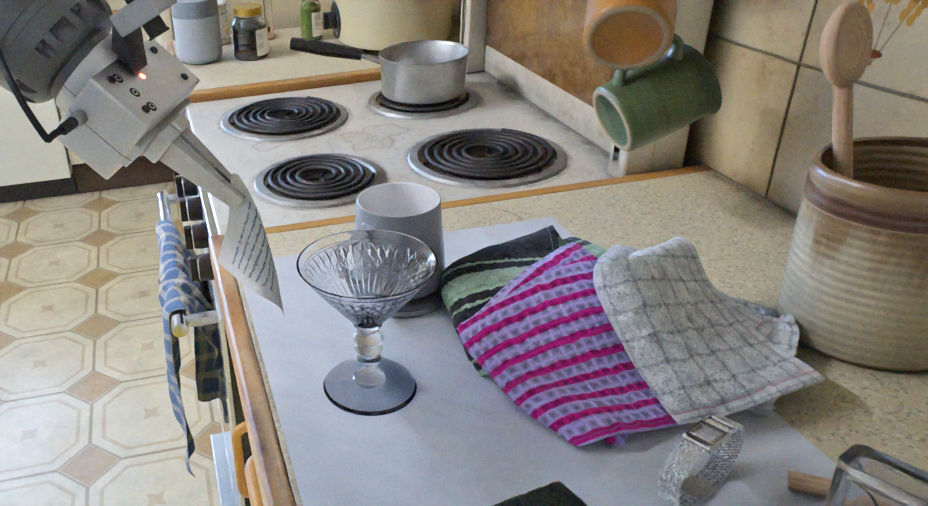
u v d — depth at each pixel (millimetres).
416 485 589
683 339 640
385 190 811
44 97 612
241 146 1251
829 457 595
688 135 1051
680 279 685
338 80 1490
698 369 627
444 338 744
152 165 3380
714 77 832
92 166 598
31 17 566
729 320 679
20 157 3190
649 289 649
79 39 582
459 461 607
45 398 2192
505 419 644
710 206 937
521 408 646
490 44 1444
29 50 572
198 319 1092
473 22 1444
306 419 659
